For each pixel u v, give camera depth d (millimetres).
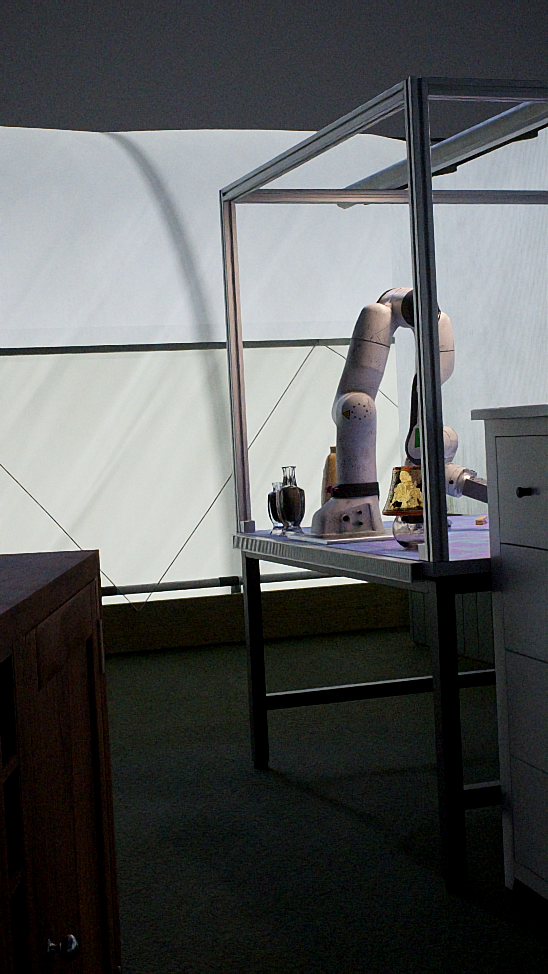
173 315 7727
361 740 4910
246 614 4564
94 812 2069
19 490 7137
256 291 7949
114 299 7685
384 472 7727
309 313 7949
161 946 3013
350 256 8269
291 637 7466
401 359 6958
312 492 7587
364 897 3263
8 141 8824
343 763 4584
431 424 3220
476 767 4442
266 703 4570
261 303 7911
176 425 7458
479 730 4975
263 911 3202
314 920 3126
